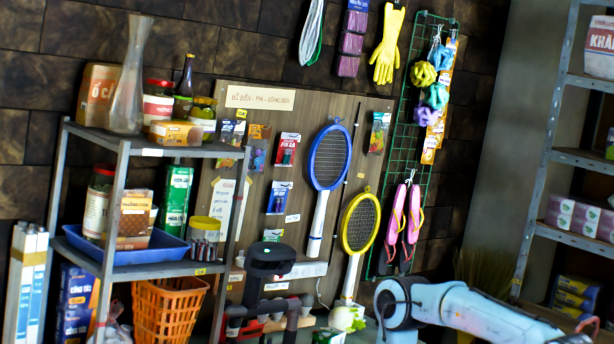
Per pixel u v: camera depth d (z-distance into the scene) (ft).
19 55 6.828
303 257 9.908
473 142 12.276
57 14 7.012
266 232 9.181
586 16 11.407
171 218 7.850
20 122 6.963
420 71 10.493
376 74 10.074
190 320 7.573
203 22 8.207
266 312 7.229
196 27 8.150
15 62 6.814
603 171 9.871
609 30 9.966
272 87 8.971
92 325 7.536
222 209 8.798
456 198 12.250
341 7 9.608
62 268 7.322
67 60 7.180
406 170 11.186
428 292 5.321
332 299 10.481
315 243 9.740
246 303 7.068
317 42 9.332
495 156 12.325
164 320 7.366
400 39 10.523
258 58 8.840
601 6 11.254
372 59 9.999
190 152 6.998
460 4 11.322
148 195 7.063
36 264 7.011
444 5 11.057
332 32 9.584
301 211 9.715
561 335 4.586
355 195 10.383
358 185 10.385
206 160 8.502
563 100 11.602
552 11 11.779
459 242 12.578
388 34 10.109
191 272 7.276
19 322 6.981
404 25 10.525
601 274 11.052
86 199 7.215
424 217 11.742
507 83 12.244
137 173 7.989
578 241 10.046
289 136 9.142
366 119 10.234
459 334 11.769
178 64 8.084
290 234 9.658
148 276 6.929
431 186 11.706
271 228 9.406
